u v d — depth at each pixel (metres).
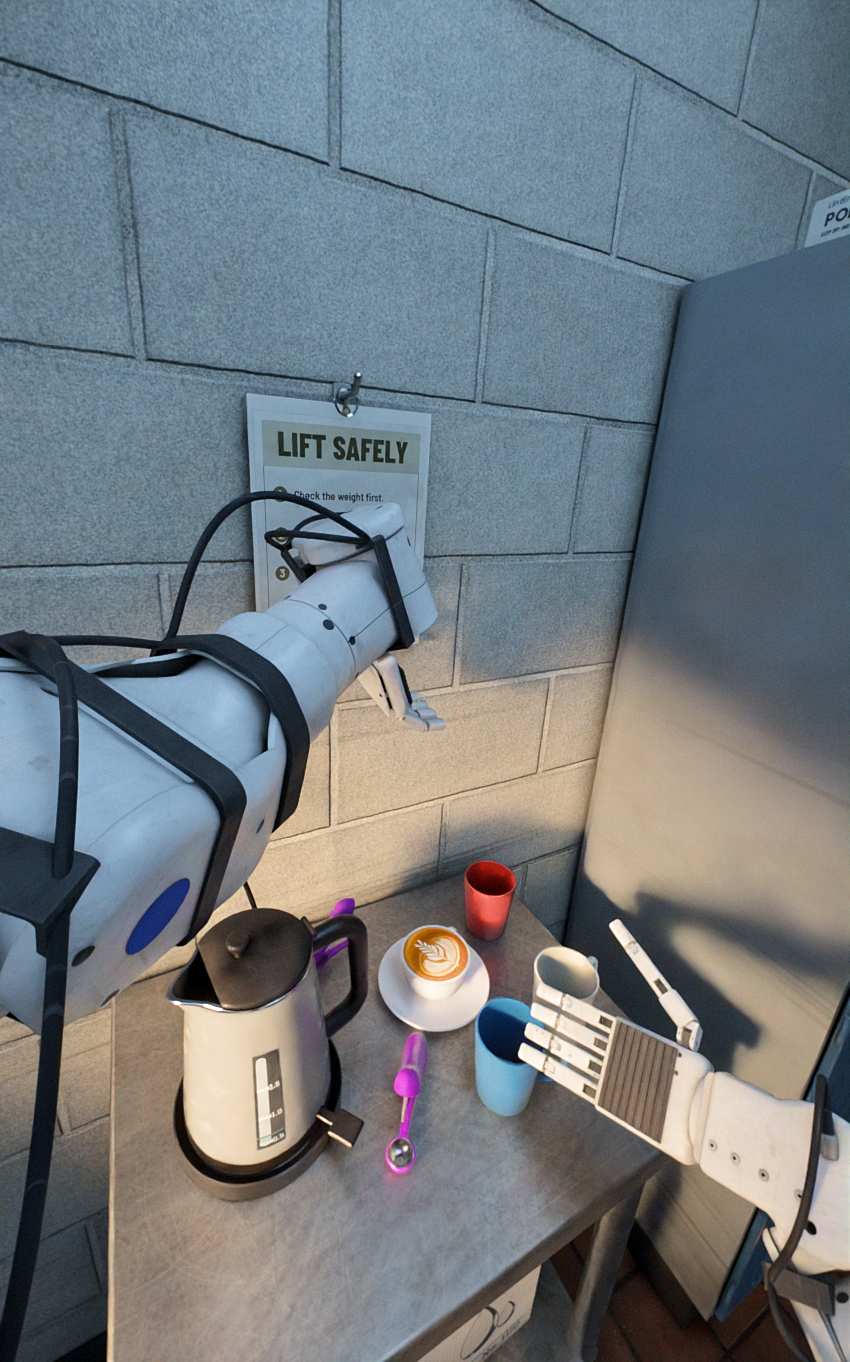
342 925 0.589
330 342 0.611
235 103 0.508
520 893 1.097
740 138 0.777
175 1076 0.626
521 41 0.605
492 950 0.815
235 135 0.515
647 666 0.930
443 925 0.856
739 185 0.802
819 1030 0.743
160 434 0.563
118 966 0.190
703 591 0.824
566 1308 0.852
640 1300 1.075
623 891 1.035
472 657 0.848
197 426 0.576
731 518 0.774
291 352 0.596
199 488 0.596
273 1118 0.517
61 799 0.163
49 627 0.571
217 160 0.515
